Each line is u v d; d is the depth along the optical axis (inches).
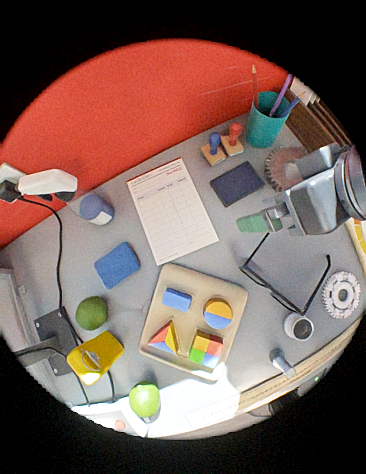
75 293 15.23
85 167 14.12
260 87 13.67
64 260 15.91
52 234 16.57
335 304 11.97
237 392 12.15
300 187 5.34
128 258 14.17
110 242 15.55
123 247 14.42
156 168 15.84
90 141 12.09
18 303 15.42
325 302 12.06
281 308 12.80
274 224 6.78
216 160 14.84
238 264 13.79
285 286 13.03
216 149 14.46
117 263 14.25
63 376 14.10
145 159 16.73
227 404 11.90
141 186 15.76
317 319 12.24
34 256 16.49
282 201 6.36
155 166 16.19
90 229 16.04
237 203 14.59
